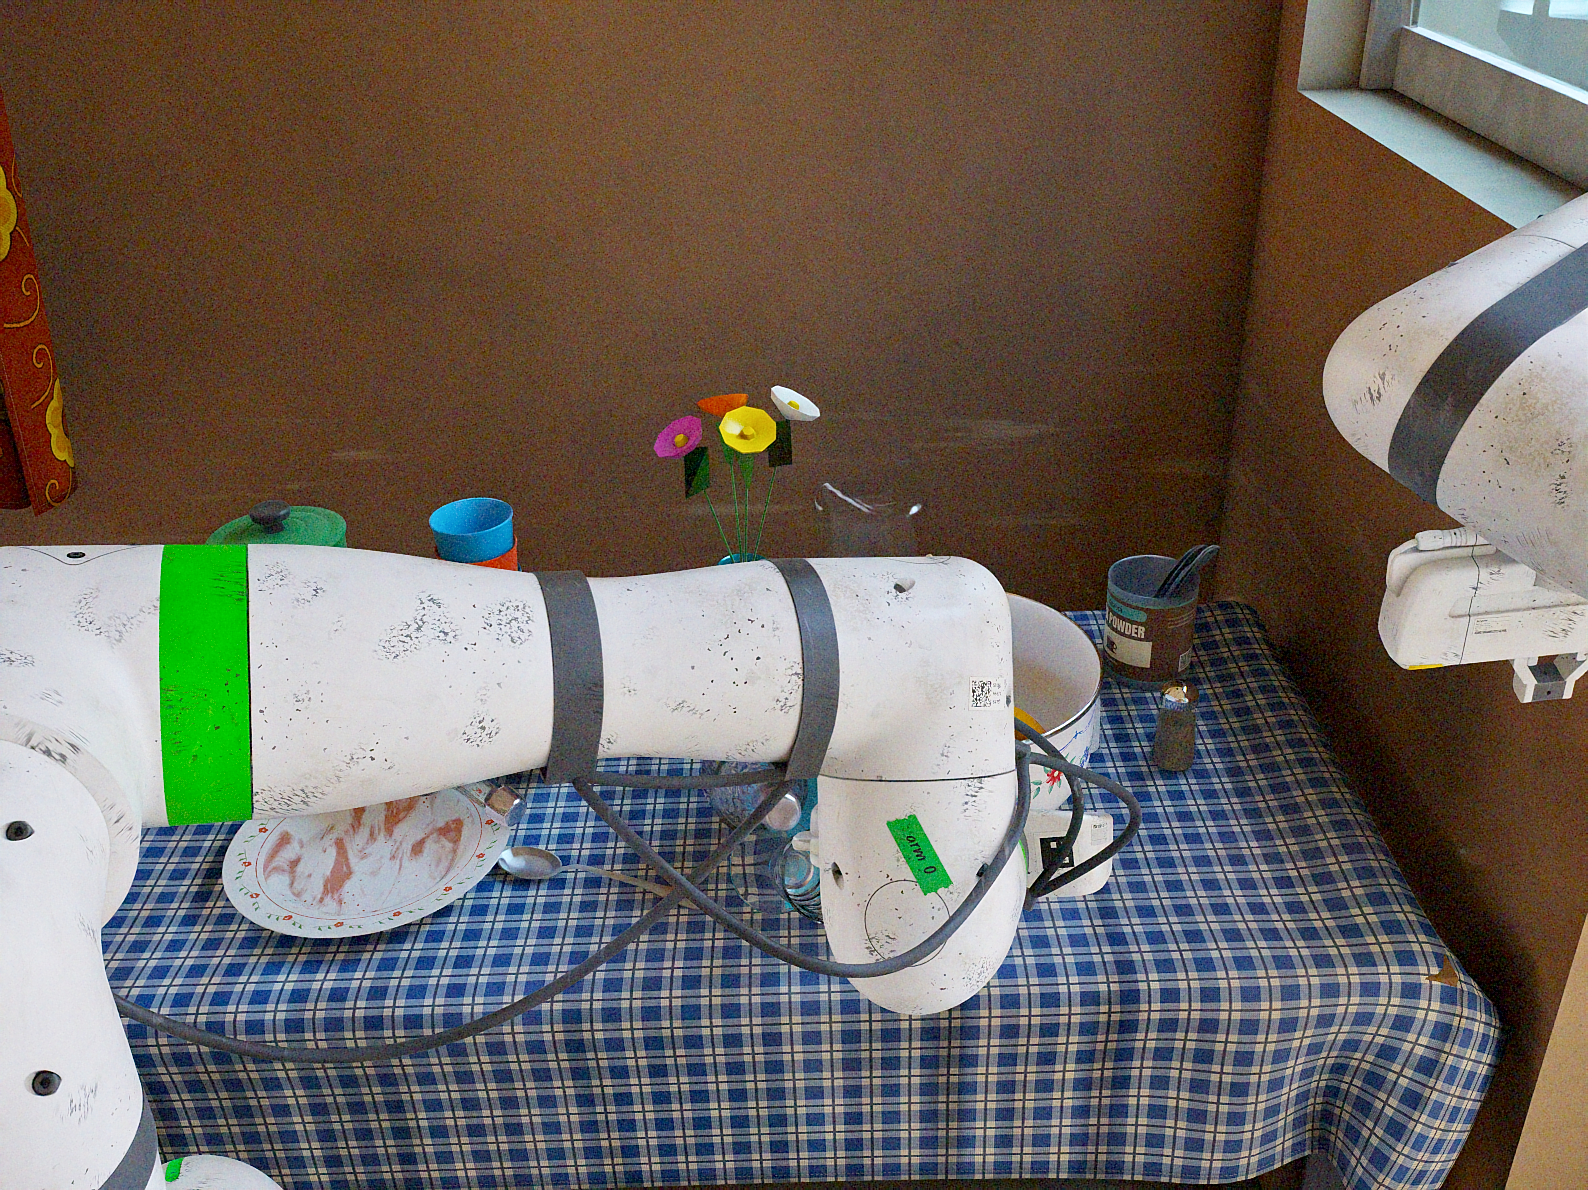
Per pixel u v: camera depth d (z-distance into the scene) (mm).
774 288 1735
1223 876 1204
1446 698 1240
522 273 1723
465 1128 1163
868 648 708
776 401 1335
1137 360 1783
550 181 1671
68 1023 467
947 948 719
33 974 451
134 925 1201
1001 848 730
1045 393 1803
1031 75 1618
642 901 1204
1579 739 1027
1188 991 1097
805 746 715
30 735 519
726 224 1697
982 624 735
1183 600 1397
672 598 695
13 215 1533
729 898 1203
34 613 575
